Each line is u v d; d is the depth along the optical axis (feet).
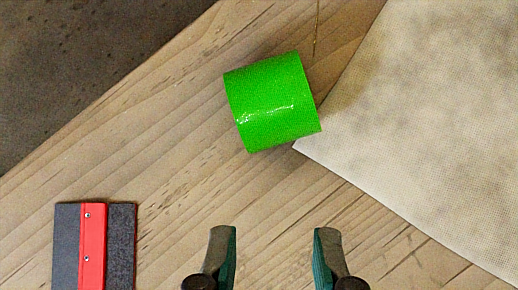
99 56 4.838
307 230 1.687
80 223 1.745
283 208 1.702
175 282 1.715
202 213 1.729
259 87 1.501
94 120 1.803
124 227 1.740
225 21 1.789
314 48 1.744
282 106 1.495
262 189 1.716
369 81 1.710
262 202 1.712
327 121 1.712
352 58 1.724
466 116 1.668
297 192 1.703
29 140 4.826
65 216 1.763
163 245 1.732
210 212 1.727
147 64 1.803
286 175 1.712
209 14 1.798
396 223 1.659
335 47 1.739
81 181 1.785
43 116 4.836
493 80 1.670
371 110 1.700
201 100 1.770
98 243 1.731
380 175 1.675
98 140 1.794
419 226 1.646
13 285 1.773
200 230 1.724
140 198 1.757
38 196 1.796
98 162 1.786
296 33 1.758
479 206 1.633
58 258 1.752
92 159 1.789
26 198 1.800
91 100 4.802
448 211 1.641
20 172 1.812
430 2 1.716
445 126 1.671
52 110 4.832
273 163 1.721
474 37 1.691
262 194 1.714
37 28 4.934
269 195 1.712
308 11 1.762
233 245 0.887
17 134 4.845
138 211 1.753
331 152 1.700
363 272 1.655
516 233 1.613
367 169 1.682
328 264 0.828
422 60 1.700
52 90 4.853
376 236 1.662
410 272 1.639
